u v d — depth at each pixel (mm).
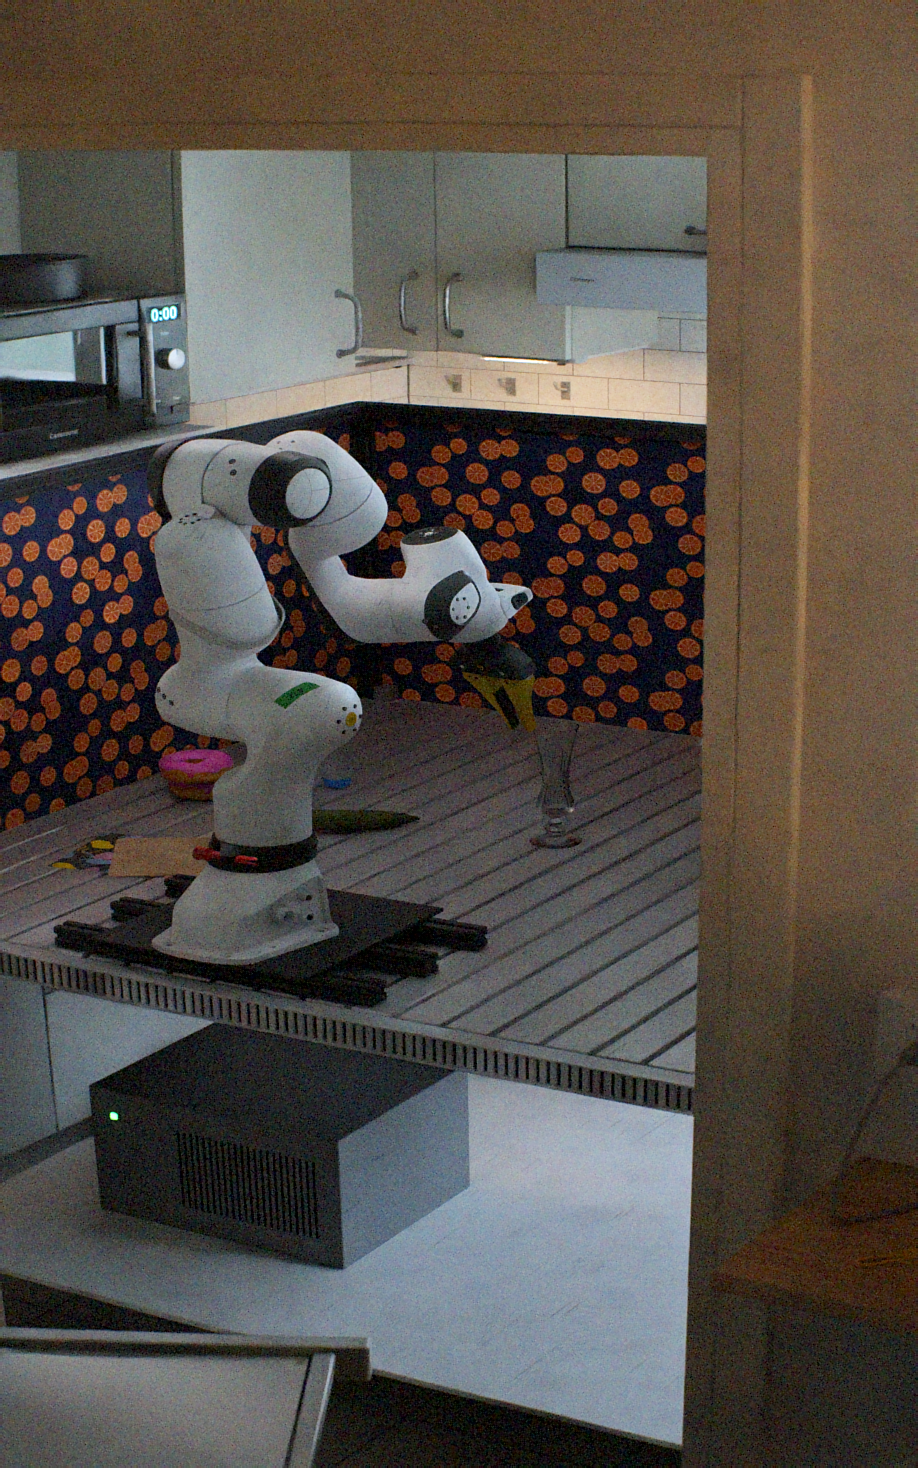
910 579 1796
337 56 1885
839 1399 2061
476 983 3092
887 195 1707
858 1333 2030
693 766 3981
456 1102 3710
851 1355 2041
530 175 4678
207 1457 2052
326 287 4509
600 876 3475
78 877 3489
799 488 1801
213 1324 3379
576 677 4218
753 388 1792
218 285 4269
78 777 3814
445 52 1839
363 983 3022
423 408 4149
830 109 1706
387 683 4399
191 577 2931
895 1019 1883
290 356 4467
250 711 3045
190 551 2916
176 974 3132
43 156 4259
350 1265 3548
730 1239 2046
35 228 4317
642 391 5083
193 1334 2241
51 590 3682
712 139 1743
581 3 1771
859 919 1906
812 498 1813
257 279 4349
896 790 1856
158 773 4123
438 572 3263
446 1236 3634
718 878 1940
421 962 3102
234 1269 3536
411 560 3276
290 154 4348
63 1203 3742
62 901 3393
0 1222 3678
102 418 4036
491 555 4217
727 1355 2087
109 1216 3700
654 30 1750
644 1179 3811
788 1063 1977
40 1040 4073
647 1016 2989
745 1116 1999
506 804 3798
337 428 4203
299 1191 3522
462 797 3834
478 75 1816
